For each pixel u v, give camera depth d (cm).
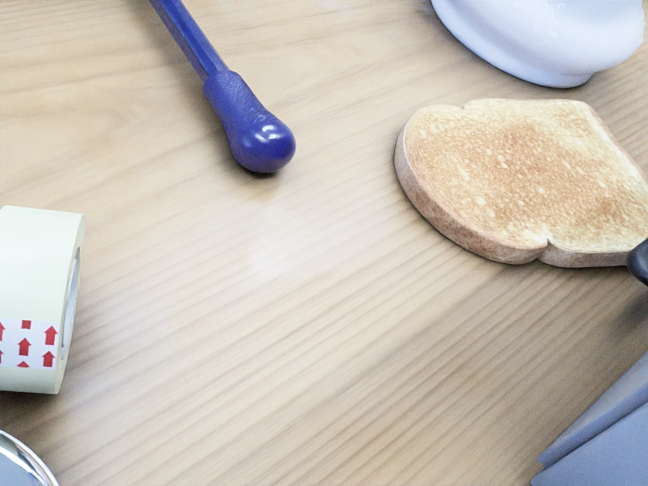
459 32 40.8
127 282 24.0
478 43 40.0
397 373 24.2
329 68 35.8
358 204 29.5
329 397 22.9
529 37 36.9
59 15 33.3
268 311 24.6
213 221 26.8
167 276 24.6
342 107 33.8
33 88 29.4
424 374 24.4
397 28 40.4
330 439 21.9
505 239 28.5
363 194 30.0
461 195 29.7
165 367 22.2
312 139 31.6
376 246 28.1
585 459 20.0
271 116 28.4
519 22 36.8
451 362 25.1
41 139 27.5
